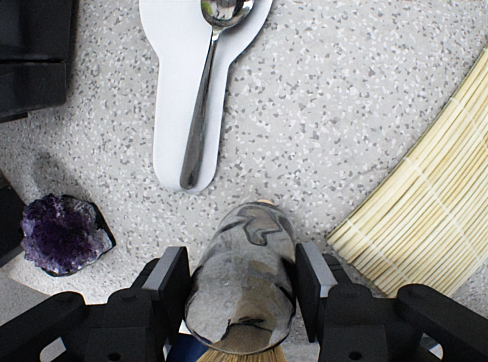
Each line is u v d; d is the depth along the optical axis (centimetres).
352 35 14.5
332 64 15.3
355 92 15.5
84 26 16.8
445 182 15.1
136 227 20.6
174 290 9.1
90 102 18.4
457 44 13.1
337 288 7.3
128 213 20.3
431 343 41.2
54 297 6.7
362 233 16.6
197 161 17.2
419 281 17.2
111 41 16.9
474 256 15.9
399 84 14.8
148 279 8.5
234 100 16.9
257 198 18.4
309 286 8.6
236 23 13.9
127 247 21.3
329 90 15.8
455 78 13.8
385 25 13.9
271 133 17.1
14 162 21.4
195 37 15.4
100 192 20.3
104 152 19.3
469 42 12.8
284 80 16.1
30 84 13.2
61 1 13.7
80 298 6.9
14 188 22.2
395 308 6.5
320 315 7.6
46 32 13.3
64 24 14.8
